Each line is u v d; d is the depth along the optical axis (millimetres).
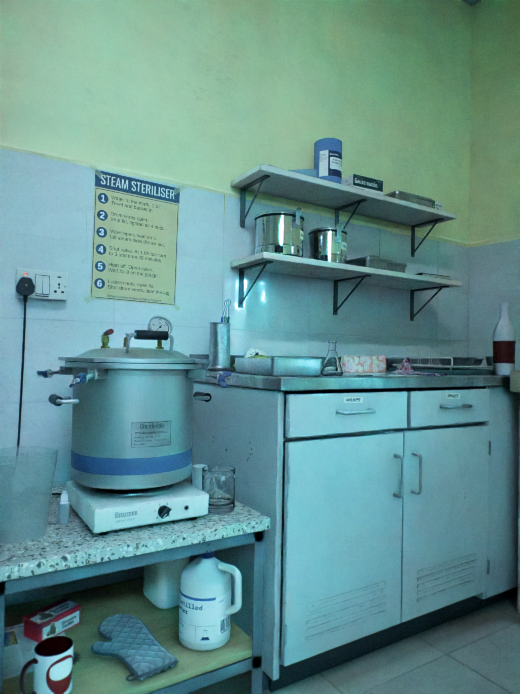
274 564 1339
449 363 1944
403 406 1566
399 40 2408
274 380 1345
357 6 2266
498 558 1858
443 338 2557
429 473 1629
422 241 2383
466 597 1727
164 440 1229
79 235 1617
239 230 1930
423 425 1615
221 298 1888
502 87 2543
